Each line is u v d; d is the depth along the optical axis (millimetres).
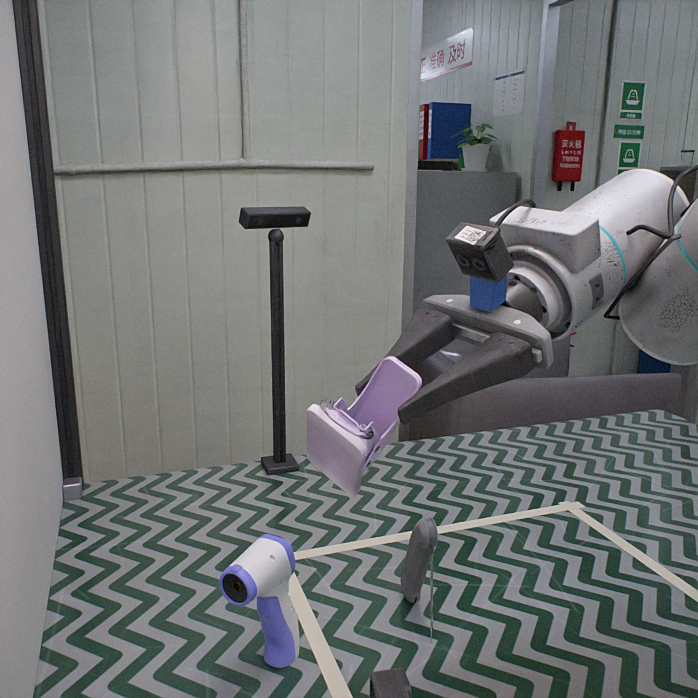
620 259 586
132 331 1730
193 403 1828
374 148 1821
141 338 1741
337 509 1059
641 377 1903
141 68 1592
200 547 946
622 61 3445
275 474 1183
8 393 660
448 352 2387
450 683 693
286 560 676
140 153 1636
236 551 936
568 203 3543
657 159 3658
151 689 682
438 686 689
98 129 1594
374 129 1809
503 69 3473
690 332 583
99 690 680
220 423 1866
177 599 828
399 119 1825
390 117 1816
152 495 1101
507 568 901
